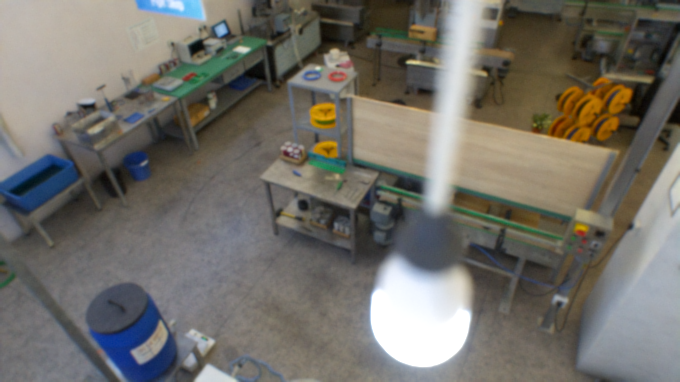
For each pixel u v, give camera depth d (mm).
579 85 6291
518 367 3174
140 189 4975
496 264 3900
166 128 5618
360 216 4171
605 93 4837
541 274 3792
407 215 3494
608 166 2810
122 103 4892
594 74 6060
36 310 3772
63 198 4796
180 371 3282
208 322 3594
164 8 1879
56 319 1766
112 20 4720
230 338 3471
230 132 5802
